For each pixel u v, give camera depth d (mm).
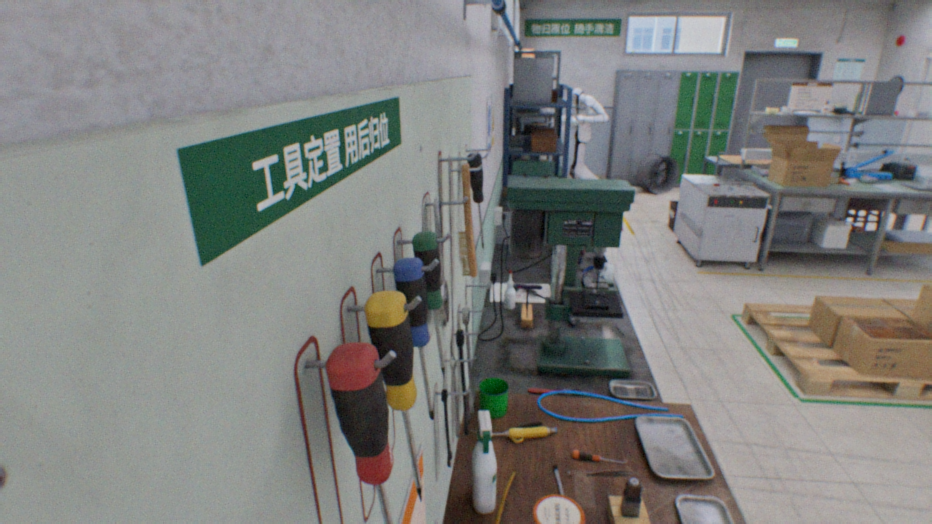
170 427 194
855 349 2937
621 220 1624
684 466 1306
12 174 128
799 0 7248
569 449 1372
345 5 457
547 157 6977
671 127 7706
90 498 156
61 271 144
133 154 170
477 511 1171
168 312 191
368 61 530
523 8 7695
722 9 7418
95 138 155
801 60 7708
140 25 215
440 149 791
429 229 725
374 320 376
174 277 194
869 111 4743
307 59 384
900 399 2883
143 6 216
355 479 427
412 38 725
